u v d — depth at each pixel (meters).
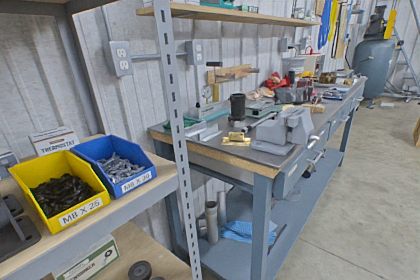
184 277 0.746
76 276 0.710
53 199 0.464
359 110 4.106
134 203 0.462
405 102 4.446
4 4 0.567
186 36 1.087
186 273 0.759
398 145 2.723
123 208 0.443
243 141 0.808
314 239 1.501
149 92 0.997
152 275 0.758
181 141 0.525
